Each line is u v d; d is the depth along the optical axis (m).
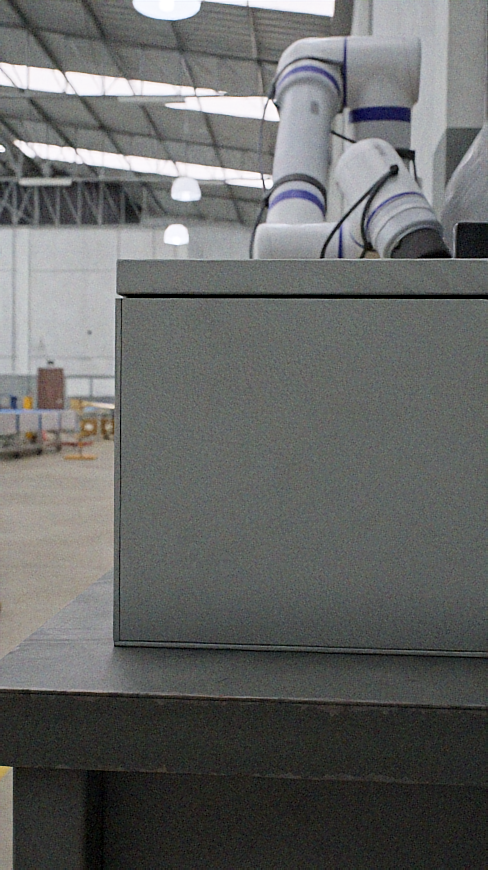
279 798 0.424
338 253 1.351
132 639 0.445
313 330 0.432
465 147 2.886
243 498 0.438
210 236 30.942
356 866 0.422
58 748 0.377
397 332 0.429
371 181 1.245
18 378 27.658
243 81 15.603
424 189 4.537
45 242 27.434
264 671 0.407
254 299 0.434
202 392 0.437
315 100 1.617
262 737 0.371
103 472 11.706
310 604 0.437
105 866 0.431
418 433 0.430
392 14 6.502
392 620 0.435
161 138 21.392
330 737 0.368
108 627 0.484
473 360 0.427
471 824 0.418
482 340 0.426
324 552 0.436
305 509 0.436
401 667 0.415
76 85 18.838
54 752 0.377
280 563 0.438
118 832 0.430
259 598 0.439
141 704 0.374
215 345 0.436
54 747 0.377
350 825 0.422
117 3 14.382
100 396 27.488
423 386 0.429
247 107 18.589
